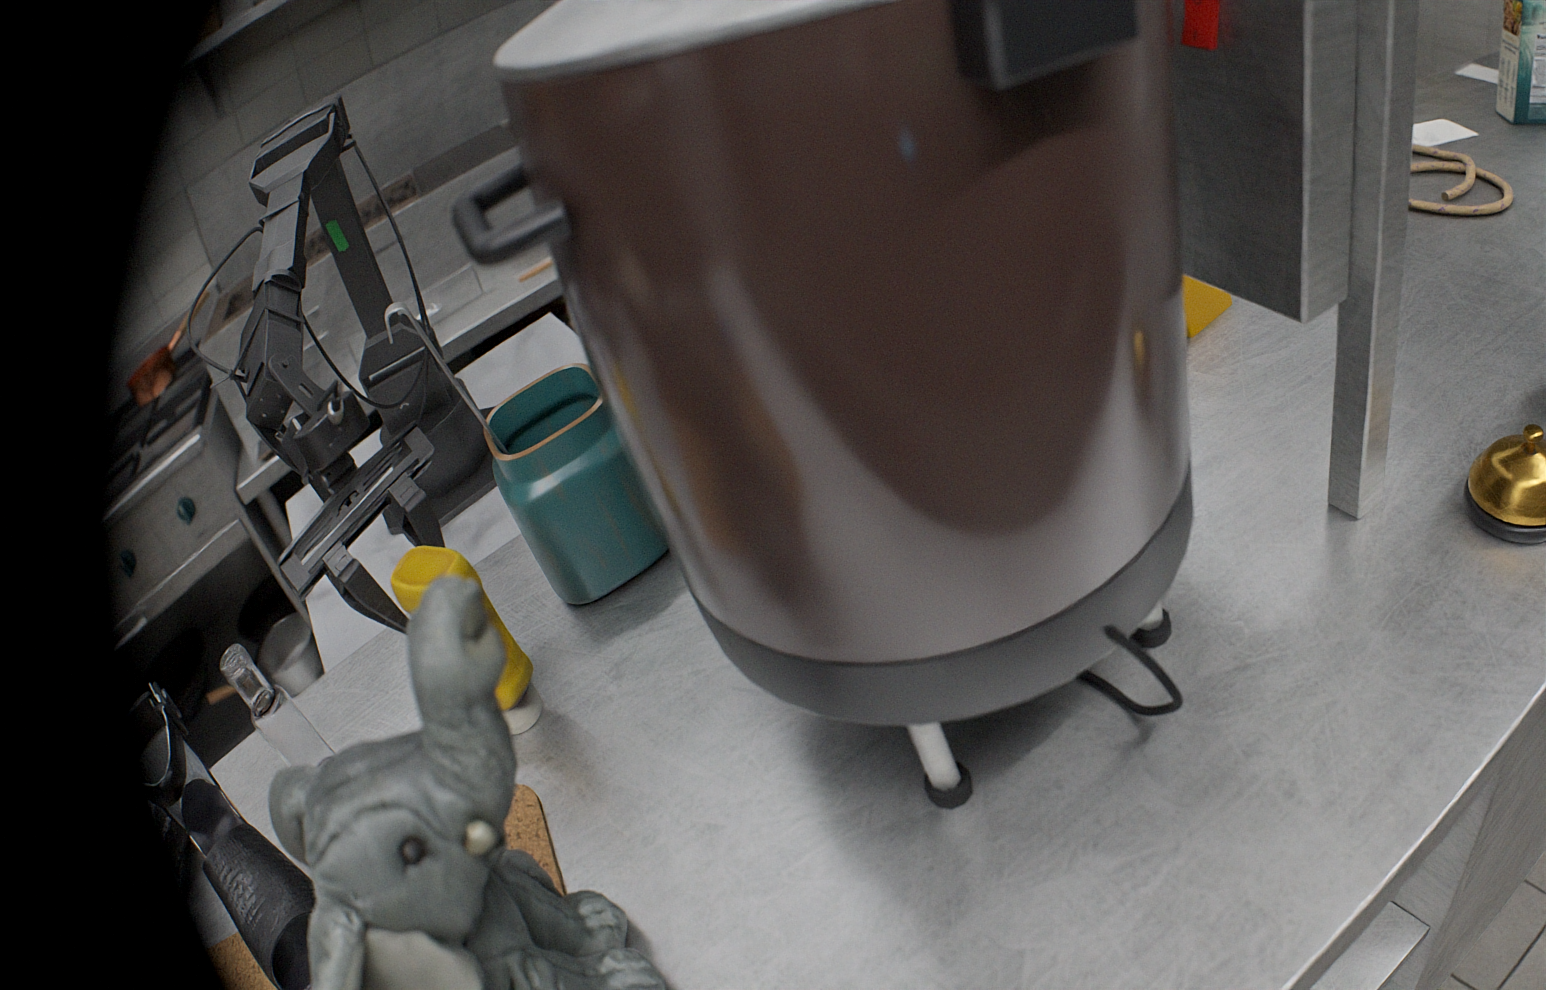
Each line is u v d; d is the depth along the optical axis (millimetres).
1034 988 446
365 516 472
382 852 265
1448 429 779
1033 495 394
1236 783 541
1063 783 543
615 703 580
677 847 499
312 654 1439
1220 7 492
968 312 332
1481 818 698
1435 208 1074
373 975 256
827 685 431
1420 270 979
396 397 769
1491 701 576
